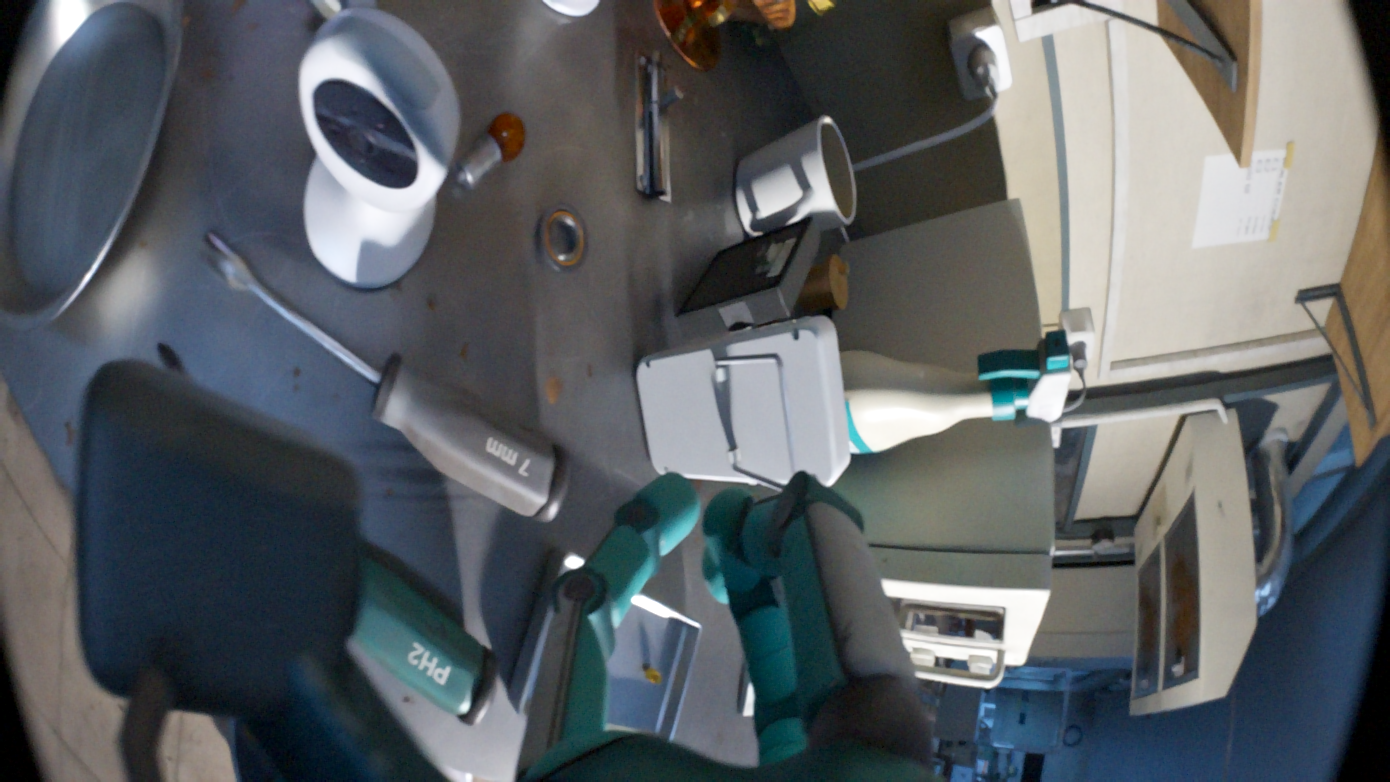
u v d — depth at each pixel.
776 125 0.462
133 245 0.065
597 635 0.110
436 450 0.164
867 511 0.362
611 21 0.285
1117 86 0.287
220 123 0.099
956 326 0.372
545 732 0.077
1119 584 0.980
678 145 0.332
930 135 0.500
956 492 0.310
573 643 0.098
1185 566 0.439
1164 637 0.486
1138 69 0.263
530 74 0.233
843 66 0.489
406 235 0.171
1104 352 0.551
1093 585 1.066
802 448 0.202
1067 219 0.462
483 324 0.209
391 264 0.166
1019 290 0.333
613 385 0.270
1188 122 0.243
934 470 0.332
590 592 0.112
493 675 0.164
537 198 0.236
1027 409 0.250
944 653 0.549
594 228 0.266
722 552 0.133
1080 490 0.831
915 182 0.564
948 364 0.363
